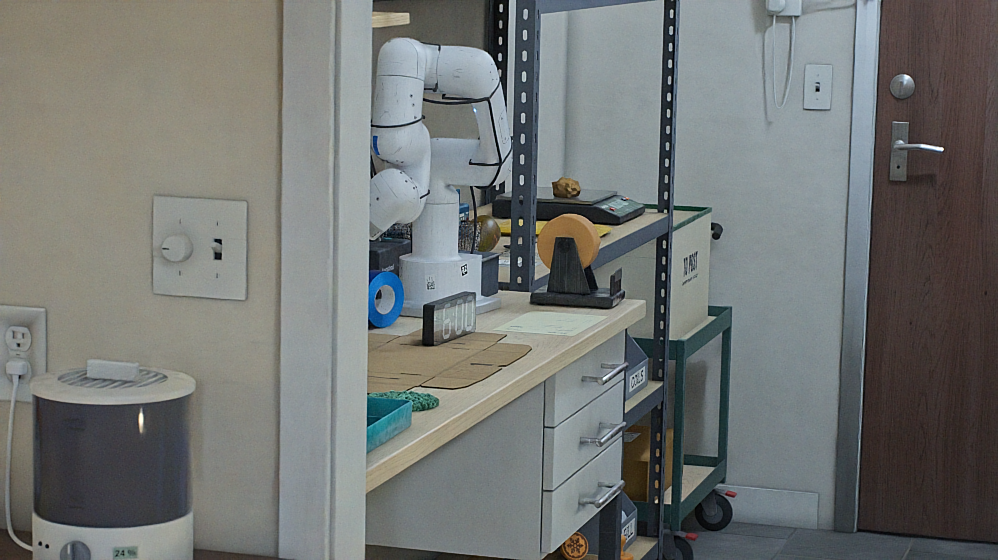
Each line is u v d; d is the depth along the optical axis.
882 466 6.359
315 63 2.700
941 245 6.234
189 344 2.807
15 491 2.901
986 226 6.194
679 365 5.816
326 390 2.751
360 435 2.846
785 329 6.382
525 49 4.511
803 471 6.420
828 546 6.254
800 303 6.360
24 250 2.853
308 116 2.711
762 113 6.321
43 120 2.823
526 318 4.174
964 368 6.260
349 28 2.724
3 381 2.880
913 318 6.281
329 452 2.768
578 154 6.481
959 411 6.280
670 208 5.675
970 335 6.244
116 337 2.833
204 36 2.749
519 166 4.546
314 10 2.692
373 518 4.068
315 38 2.696
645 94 6.405
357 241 2.794
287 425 2.770
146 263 2.809
